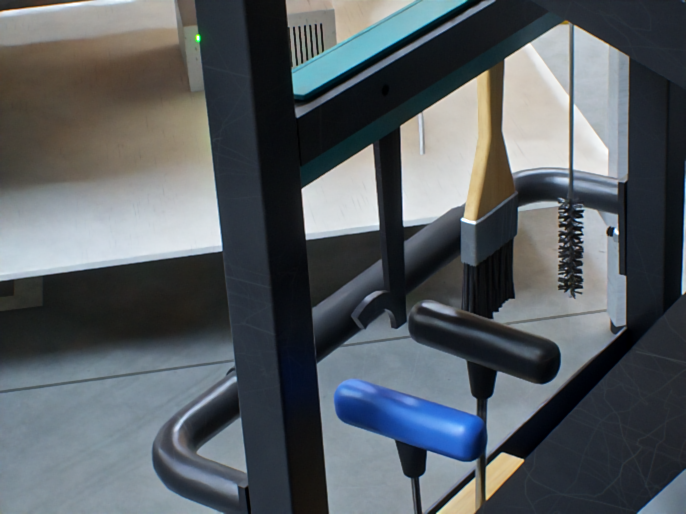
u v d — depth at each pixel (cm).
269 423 87.2
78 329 294.8
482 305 110.4
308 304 85.8
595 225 315.6
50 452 262.8
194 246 267.2
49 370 283.7
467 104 308.1
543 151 289.0
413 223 270.9
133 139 304.2
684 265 300.5
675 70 64.6
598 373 121.8
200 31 78.6
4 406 275.0
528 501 78.7
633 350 71.4
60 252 268.4
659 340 70.4
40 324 297.2
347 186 282.2
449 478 250.2
